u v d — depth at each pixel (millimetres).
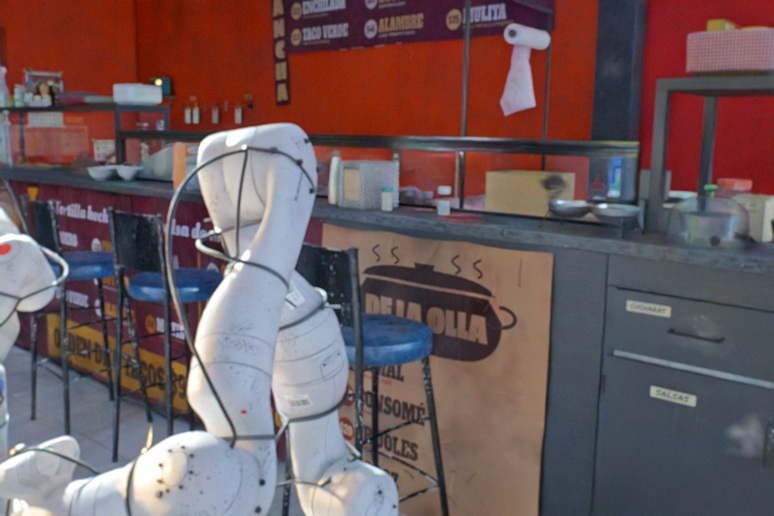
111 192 3519
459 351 2301
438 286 2320
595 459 2054
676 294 1855
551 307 2086
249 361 642
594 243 1949
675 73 3556
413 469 2321
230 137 754
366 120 5053
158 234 2591
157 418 3399
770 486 1746
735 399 1776
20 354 4301
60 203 3853
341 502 880
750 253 1740
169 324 2661
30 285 963
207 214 3049
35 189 4029
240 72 6001
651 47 3624
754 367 1743
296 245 727
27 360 4195
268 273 685
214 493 572
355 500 877
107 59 6917
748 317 1739
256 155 730
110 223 2771
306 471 914
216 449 585
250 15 5831
